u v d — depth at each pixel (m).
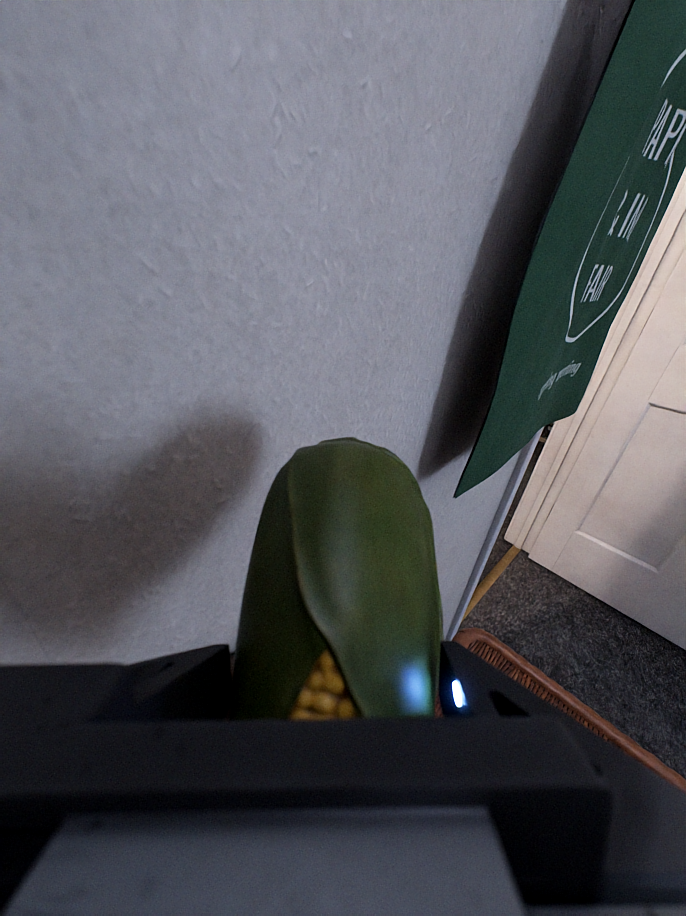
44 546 0.129
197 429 0.154
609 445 1.247
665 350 1.076
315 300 0.170
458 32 0.164
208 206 0.121
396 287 0.207
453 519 0.497
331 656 0.071
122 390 0.126
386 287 0.201
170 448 0.148
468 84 0.182
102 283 0.110
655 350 1.093
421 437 0.314
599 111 0.212
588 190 0.229
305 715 0.068
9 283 0.096
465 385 0.335
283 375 0.175
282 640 0.076
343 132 0.145
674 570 1.205
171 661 0.072
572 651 1.198
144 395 0.132
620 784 0.054
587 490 1.338
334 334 0.188
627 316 1.143
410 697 0.073
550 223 0.228
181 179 0.113
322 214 0.153
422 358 0.260
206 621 0.211
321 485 0.095
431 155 0.184
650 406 1.145
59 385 0.113
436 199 0.200
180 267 0.123
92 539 0.141
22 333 0.102
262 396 0.171
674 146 0.301
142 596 0.170
